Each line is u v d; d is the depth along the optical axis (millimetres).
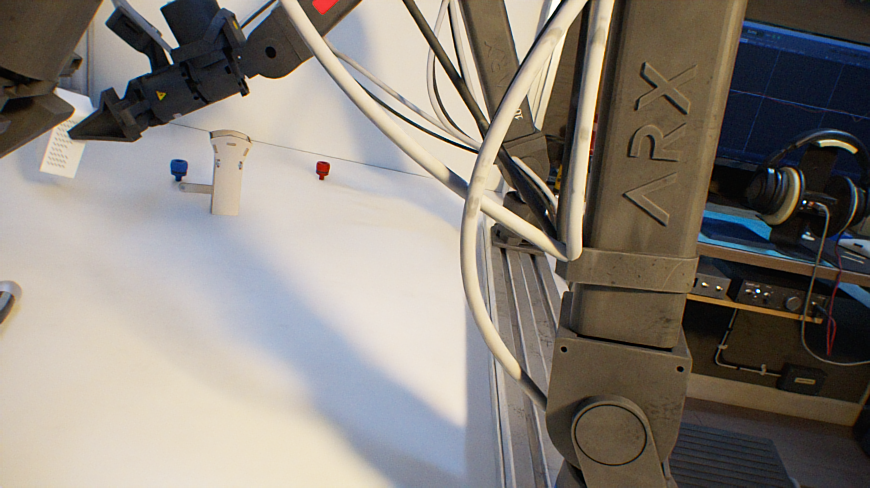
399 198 1093
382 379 566
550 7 1115
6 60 320
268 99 1228
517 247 836
